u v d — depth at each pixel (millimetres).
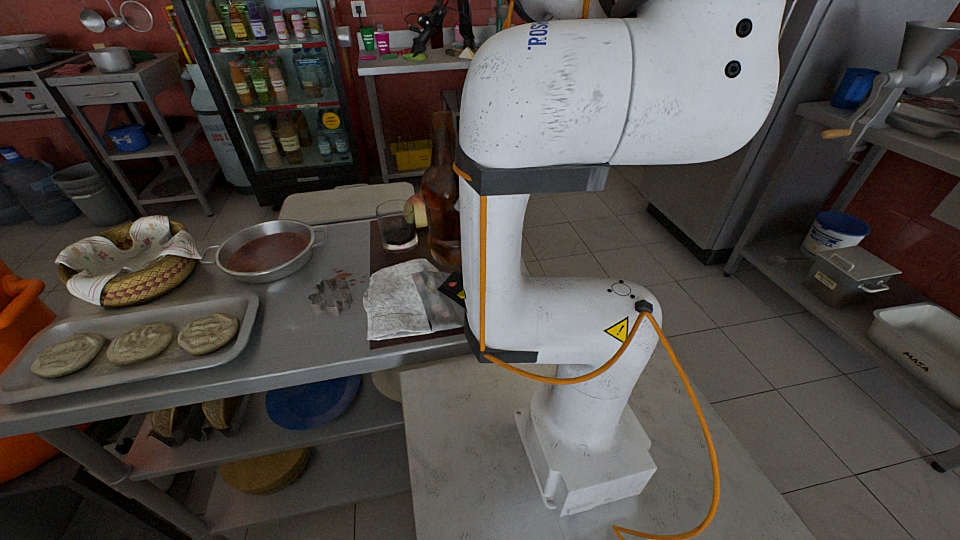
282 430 817
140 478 759
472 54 2346
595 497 430
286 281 774
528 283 338
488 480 477
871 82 1365
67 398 578
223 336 643
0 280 713
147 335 644
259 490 984
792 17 1388
